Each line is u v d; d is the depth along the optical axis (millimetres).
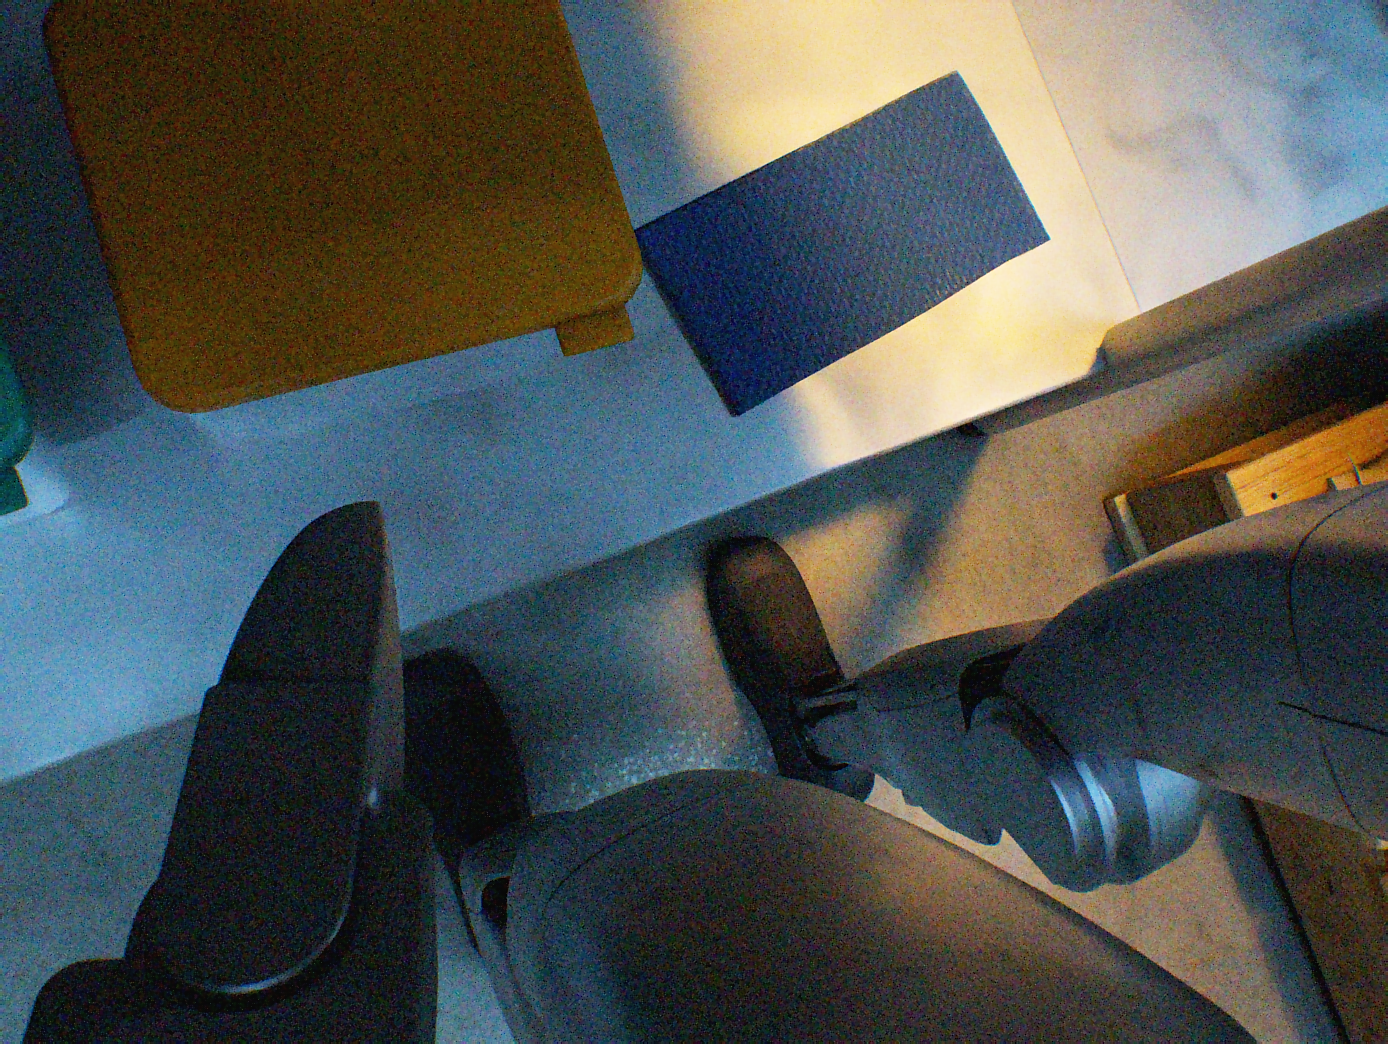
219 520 595
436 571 620
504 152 504
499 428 644
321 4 494
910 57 766
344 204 481
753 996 194
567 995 231
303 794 95
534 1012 418
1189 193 880
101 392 591
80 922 717
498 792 750
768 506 893
